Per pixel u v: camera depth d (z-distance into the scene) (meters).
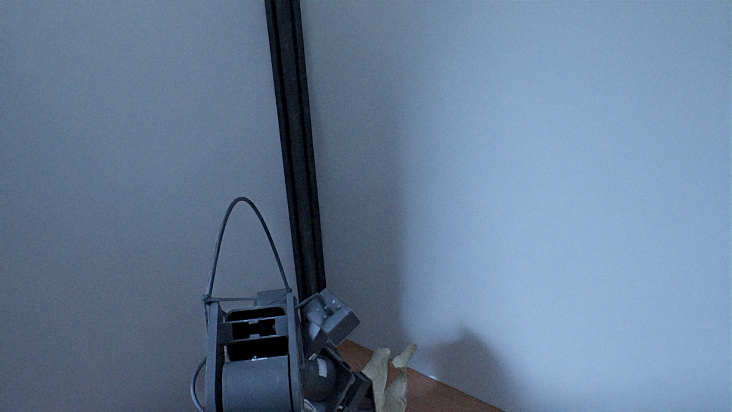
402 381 1.123
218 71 1.039
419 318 1.180
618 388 0.975
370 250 1.194
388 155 1.085
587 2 0.801
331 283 1.296
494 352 1.099
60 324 0.930
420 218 1.092
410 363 1.239
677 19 0.747
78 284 0.937
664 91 0.784
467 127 0.971
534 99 0.890
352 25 1.034
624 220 0.873
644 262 0.878
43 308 0.905
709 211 0.802
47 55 0.831
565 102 0.864
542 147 0.908
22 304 0.881
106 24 0.881
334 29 1.059
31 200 0.858
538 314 1.015
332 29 1.062
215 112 1.052
